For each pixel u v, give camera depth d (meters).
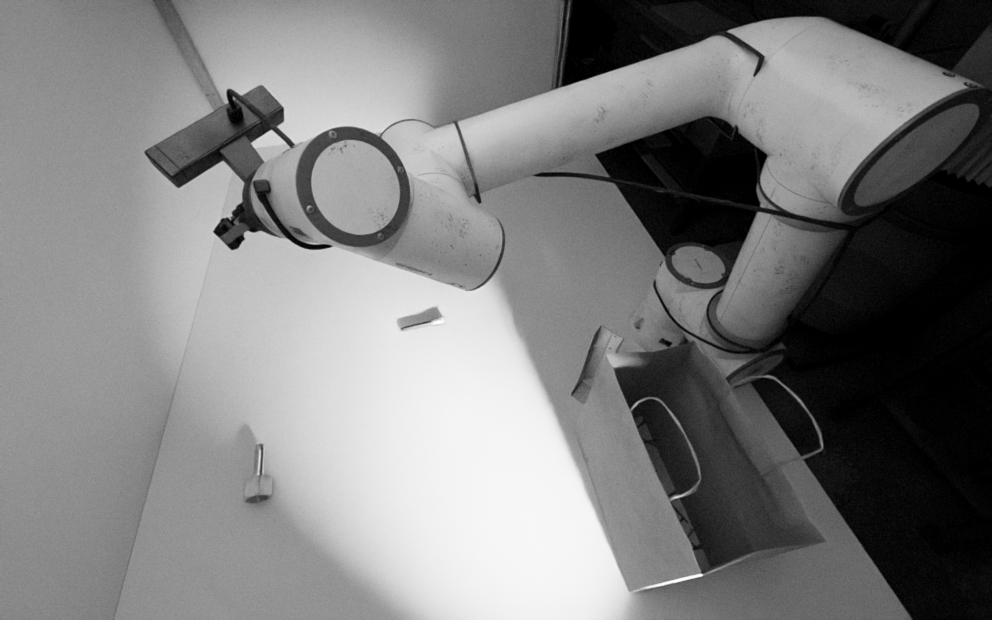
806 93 0.364
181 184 0.380
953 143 0.345
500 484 0.727
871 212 0.400
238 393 0.840
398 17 1.203
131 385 0.733
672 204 2.591
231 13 1.111
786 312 0.566
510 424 0.794
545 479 0.731
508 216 1.169
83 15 0.783
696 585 0.633
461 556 0.660
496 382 0.849
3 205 0.565
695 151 2.651
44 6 0.696
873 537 1.454
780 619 0.607
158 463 0.755
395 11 1.190
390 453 0.762
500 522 0.690
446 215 0.336
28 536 0.520
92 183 0.729
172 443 0.778
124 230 0.786
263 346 0.909
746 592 0.627
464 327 0.935
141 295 0.800
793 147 0.382
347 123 1.405
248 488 0.688
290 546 0.671
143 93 0.924
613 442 0.576
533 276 1.028
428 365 0.875
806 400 1.774
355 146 0.274
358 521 0.693
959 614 1.319
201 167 0.382
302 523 0.692
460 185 0.389
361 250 0.319
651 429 0.772
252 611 0.619
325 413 0.811
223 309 0.974
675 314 0.768
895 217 1.367
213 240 1.112
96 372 0.665
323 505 0.708
